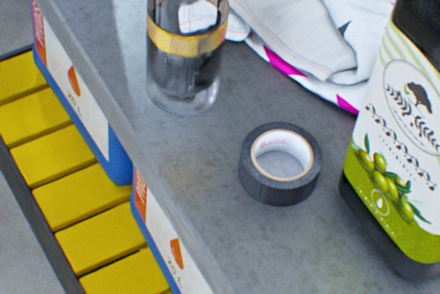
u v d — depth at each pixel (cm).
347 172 57.0
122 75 63.8
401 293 56.6
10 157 153.1
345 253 57.8
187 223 58.3
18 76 161.6
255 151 59.9
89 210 148.8
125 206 149.6
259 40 66.0
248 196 59.4
